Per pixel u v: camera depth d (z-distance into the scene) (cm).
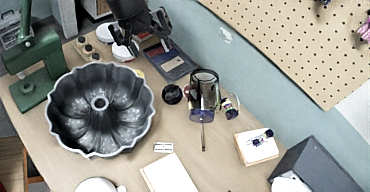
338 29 38.4
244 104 72.5
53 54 49.6
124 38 47.4
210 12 61.6
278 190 52.8
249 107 71.6
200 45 72.0
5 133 121.3
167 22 44.4
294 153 59.0
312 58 46.1
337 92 45.6
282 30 47.8
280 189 52.6
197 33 69.9
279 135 68.4
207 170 57.7
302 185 48.1
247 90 68.3
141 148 56.0
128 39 47.5
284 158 63.4
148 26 44.5
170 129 61.2
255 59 59.9
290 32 46.6
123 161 52.9
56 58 51.3
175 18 73.0
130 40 50.2
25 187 58.1
